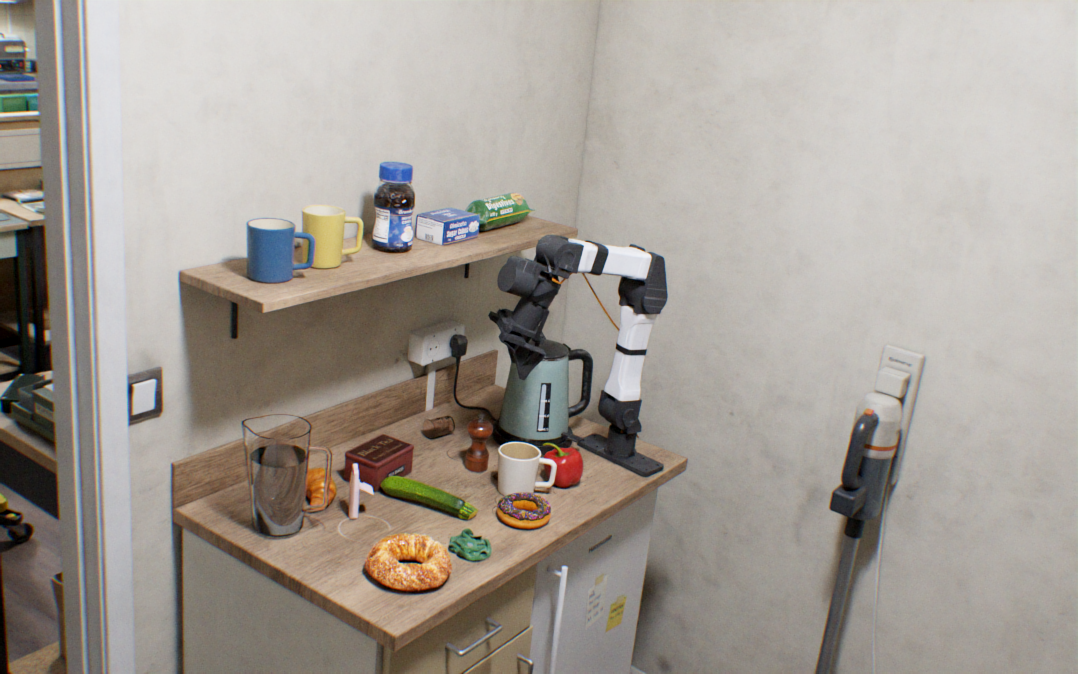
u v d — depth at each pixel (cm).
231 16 183.2
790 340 257.2
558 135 269.6
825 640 256.0
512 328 212.2
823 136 242.1
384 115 218.9
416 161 230.3
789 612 272.9
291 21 193.6
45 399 222.4
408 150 227.4
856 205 240.9
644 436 288.0
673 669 298.6
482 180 250.2
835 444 255.9
